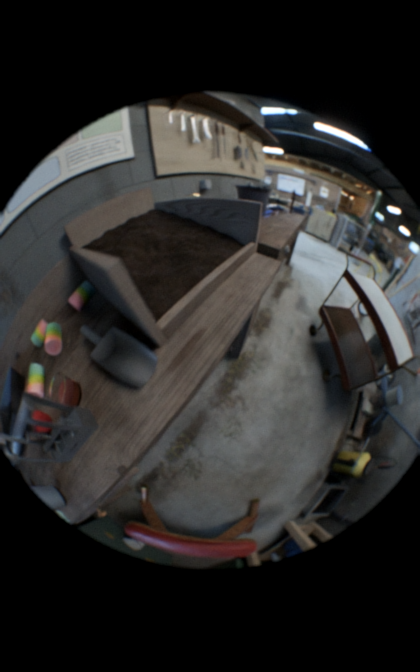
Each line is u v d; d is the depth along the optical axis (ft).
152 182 1.375
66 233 0.889
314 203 7.405
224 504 1.645
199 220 1.564
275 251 1.584
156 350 0.936
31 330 0.882
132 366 0.867
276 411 2.959
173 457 2.456
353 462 1.087
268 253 1.672
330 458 1.885
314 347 3.781
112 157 0.525
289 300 4.849
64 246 0.971
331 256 7.266
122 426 0.654
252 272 1.343
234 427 2.852
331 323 3.045
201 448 2.601
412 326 1.349
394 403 1.124
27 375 0.752
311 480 1.652
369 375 2.108
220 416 3.019
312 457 2.080
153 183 1.403
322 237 8.690
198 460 2.427
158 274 1.099
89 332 0.844
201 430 2.850
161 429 0.665
